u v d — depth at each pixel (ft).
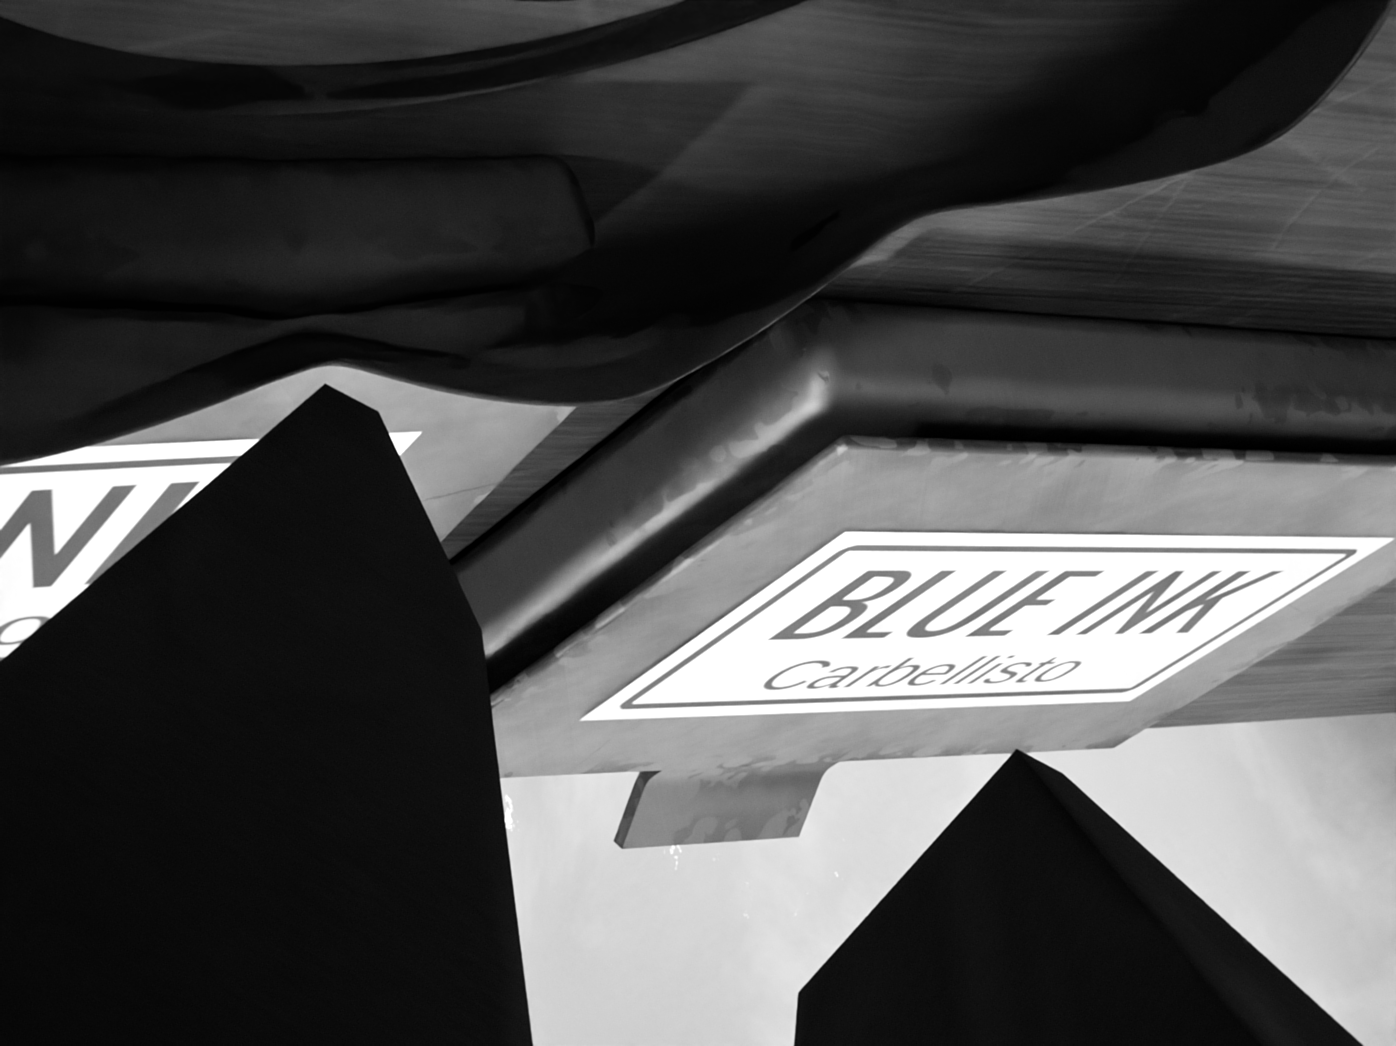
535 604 1.105
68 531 0.886
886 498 1.049
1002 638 1.206
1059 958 0.288
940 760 4.365
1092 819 0.301
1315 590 1.272
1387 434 1.195
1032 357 1.078
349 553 0.241
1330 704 1.646
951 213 1.013
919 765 4.392
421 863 0.187
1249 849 4.003
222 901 0.165
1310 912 3.939
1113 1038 0.275
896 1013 0.308
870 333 1.035
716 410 1.044
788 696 1.192
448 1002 0.170
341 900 0.175
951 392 1.049
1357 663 1.594
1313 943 3.936
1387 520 1.221
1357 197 1.095
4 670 0.178
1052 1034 0.284
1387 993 3.861
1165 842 4.096
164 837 0.169
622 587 1.101
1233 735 4.019
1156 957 0.275
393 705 0.212
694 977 4.707
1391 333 1.215
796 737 1.242
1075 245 1.062
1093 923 0.286
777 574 1.081
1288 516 1.183
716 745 1.221
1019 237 1.043
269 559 0.227
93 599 0.198
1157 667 1.296
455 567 1.133
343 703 0.207
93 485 0.866
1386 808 3.860
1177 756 4.081
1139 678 1.302
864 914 4.466
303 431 0.268
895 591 1.126
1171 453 1.095
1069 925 0.289
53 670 0.182
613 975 4.830
